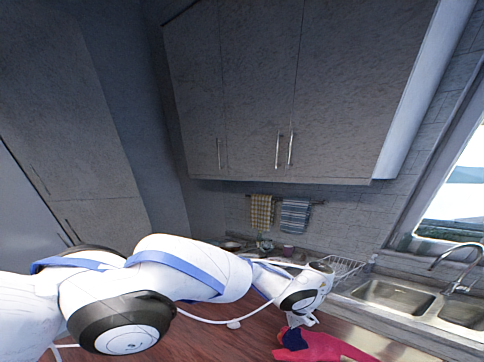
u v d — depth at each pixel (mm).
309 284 493
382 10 642
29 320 216
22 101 1029
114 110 1602
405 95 721
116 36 1415
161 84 1658
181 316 1039
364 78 745
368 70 728
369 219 1248
